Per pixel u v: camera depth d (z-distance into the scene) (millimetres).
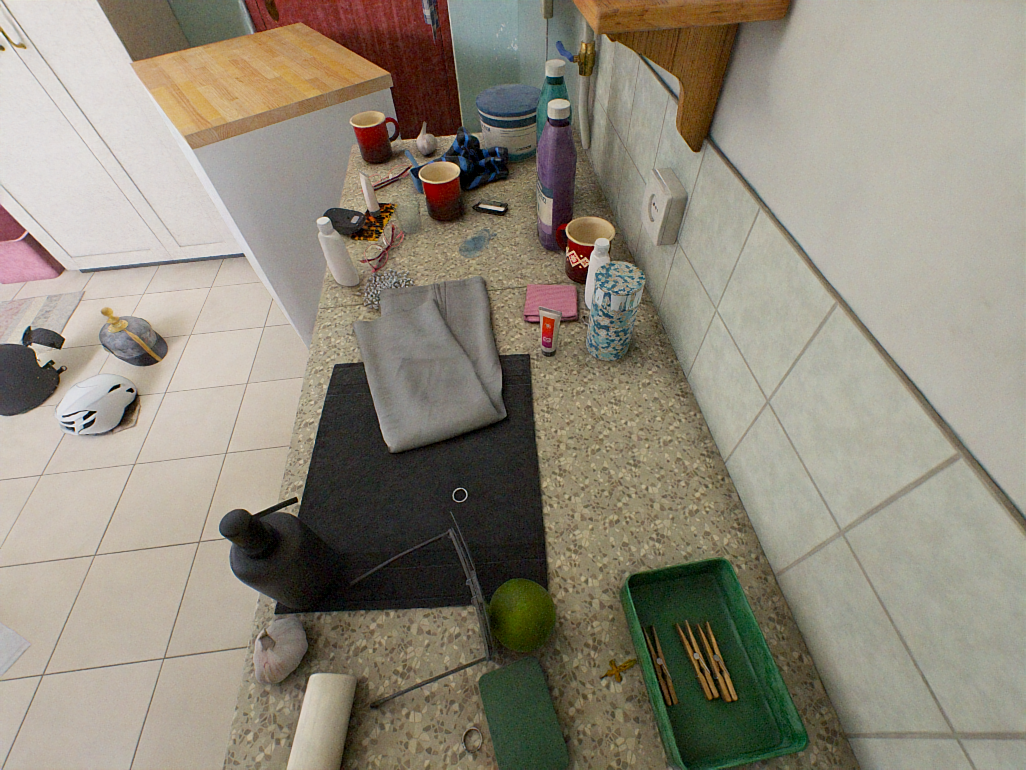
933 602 338
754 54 484
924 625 348
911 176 326
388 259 940
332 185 1598
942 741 344
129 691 1263
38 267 2328
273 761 455
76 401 1702
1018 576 279
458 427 657
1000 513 285
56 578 1457
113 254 2292
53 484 1662
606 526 586
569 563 560
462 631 519
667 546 568
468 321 816
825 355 418
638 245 872
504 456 649
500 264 917
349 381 743
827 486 436
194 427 1793
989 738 308
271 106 1364
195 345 2065
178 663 1300
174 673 1286
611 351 735
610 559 561
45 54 1658
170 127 1639
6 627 1373
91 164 1956
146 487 1642
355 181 1136
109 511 1590
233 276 2357
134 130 1881
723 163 549
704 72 527
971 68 280
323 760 421
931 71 304
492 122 1086
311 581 496
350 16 2084
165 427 1798
